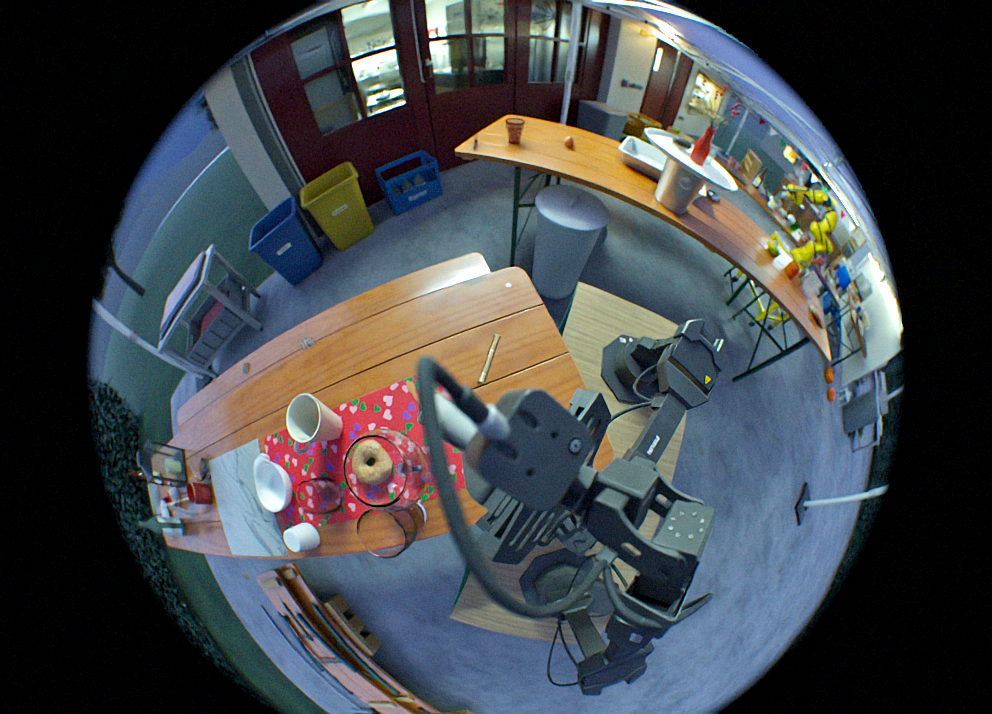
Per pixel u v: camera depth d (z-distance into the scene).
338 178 1.339
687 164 0.513
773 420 1.226
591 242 1.048
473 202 1.777
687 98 1.558
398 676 0.747
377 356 0.572
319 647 0.619
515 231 1.223
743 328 1.459
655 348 0.549
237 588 0.804
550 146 0.869
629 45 0.794
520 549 0.179
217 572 0.803
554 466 0.118
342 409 0.533
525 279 0.628
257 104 0.427
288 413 0.414
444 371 0.089
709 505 1.098
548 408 0.120
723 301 1.527
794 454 1.114
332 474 0.488
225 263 1.095
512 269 0.638
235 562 0.901
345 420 0.526
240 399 0.538
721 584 0.883
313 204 1.150
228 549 0.380
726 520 1.049
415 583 1.025
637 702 0.509
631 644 0.101
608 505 0.130
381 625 0.910
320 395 0.544
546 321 0.593
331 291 1.550
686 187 0.612
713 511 0.115
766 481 1.089
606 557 0.128
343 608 0.883
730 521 1.042
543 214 0.957
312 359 0.572
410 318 0.599
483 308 0.604
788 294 0.665
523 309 0.603
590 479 0.148
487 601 0.552
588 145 0.893
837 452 0.995
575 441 0.123
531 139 0.892
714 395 1.306
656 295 1.518
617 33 0.661
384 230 1.709
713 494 1.117
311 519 0.451
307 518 0.451
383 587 1.005
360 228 1.587
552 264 1.210
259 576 0.741
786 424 1.204
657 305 1.494
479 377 0.555
